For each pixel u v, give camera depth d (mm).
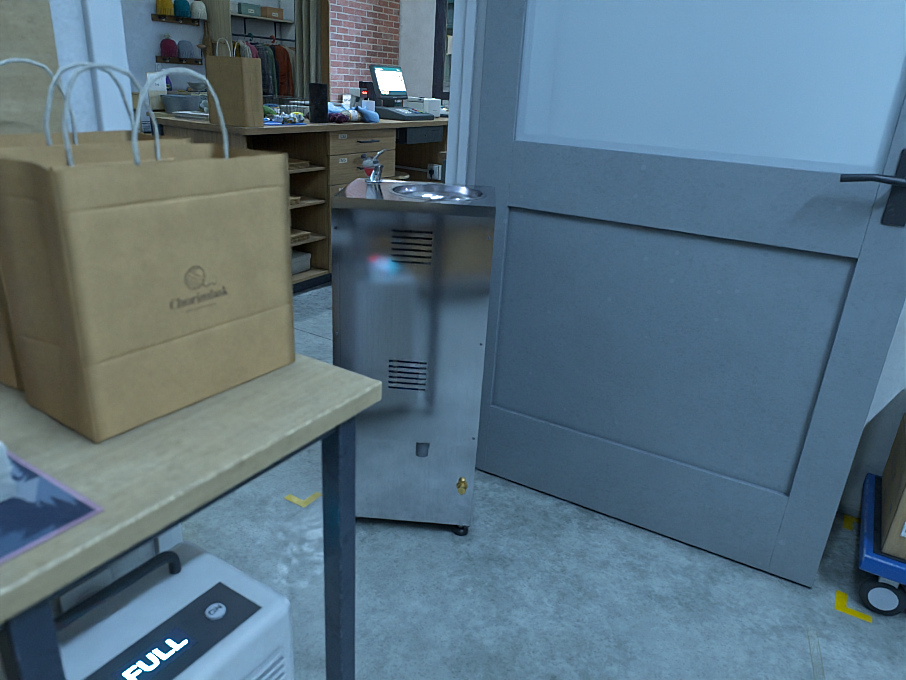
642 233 1639
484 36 1726
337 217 1448
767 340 1565
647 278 1666
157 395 630
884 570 1547
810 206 1428
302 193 3724
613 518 1913
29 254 581
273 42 8321
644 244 1644
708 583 1681
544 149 1687
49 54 817
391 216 1441
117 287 569
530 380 1926
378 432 1641
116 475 548
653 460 1790
